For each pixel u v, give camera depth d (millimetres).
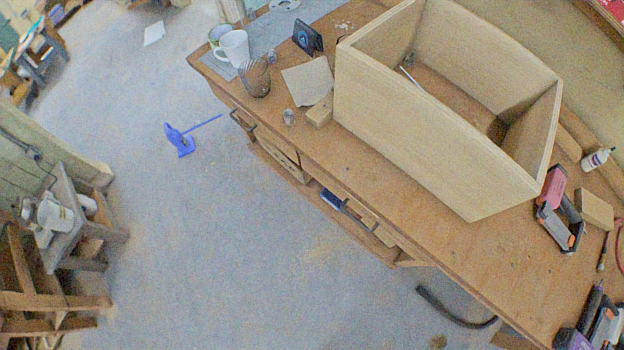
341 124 649
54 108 1827
